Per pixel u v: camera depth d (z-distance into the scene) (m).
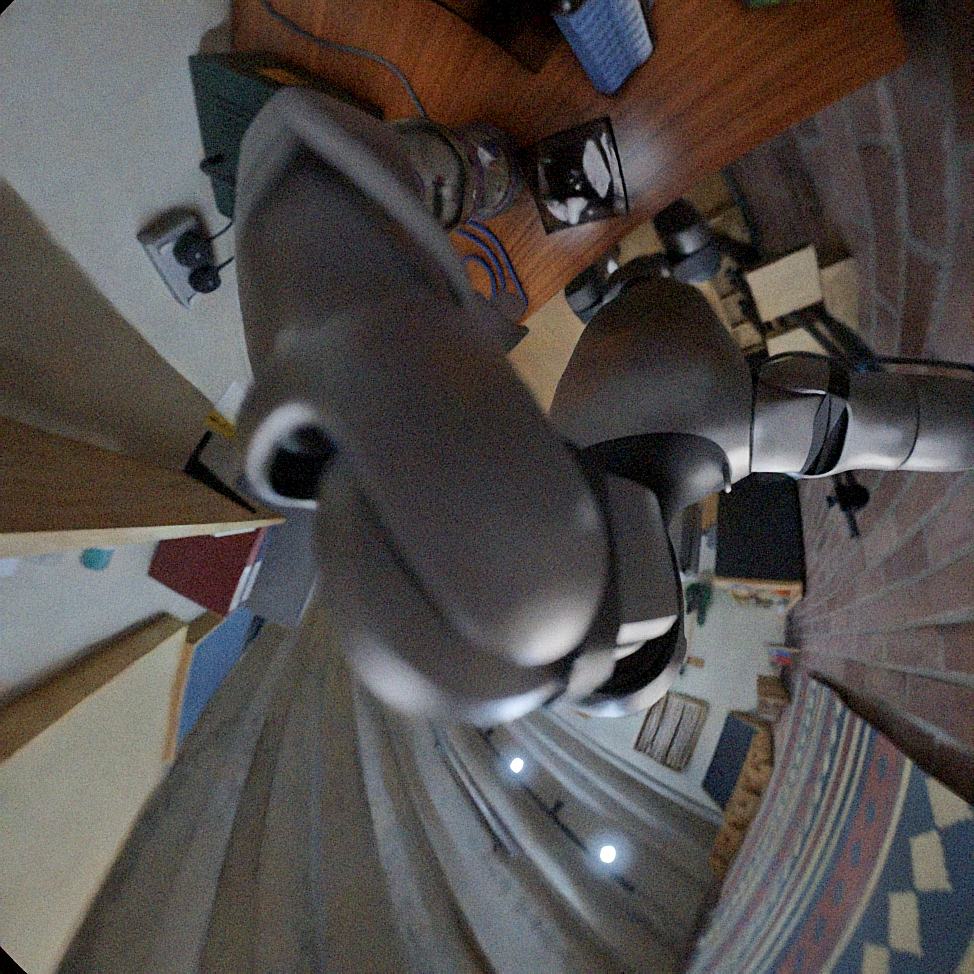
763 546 1.157
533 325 1.195
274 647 1.772
